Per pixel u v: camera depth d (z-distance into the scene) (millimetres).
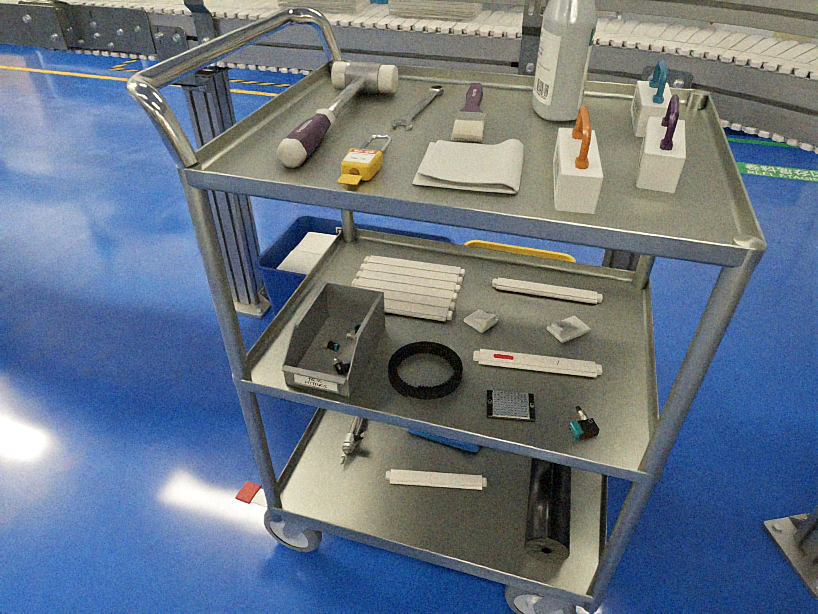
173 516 1212
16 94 3401
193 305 1787
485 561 945
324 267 1061
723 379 1533
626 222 557
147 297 1820
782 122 908
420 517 1008
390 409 787
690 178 634
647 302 968
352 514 1013
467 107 778
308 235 1702
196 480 1282
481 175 613
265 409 1448
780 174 2533
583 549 962
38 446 1356
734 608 1063
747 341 1655
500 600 1074
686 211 574
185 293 1837
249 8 1221
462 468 1090
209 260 679
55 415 1432
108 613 1055
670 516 1212
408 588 1092
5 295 1828
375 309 847
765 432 1391
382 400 800
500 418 771
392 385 820
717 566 1126
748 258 487
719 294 519
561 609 985
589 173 551
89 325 1710
